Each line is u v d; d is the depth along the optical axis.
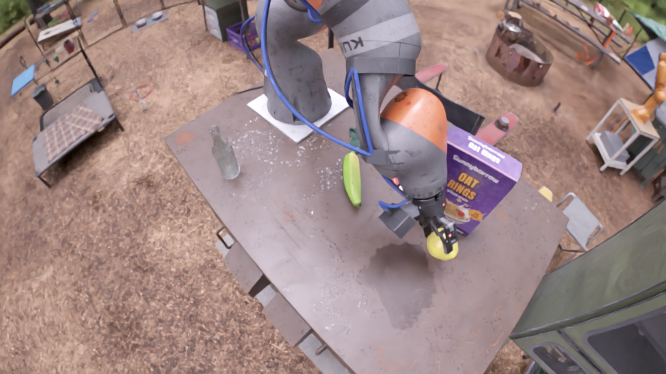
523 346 0.824
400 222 0.575
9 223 1.720
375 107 0.454
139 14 3.515
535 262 0.772
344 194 0.873
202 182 0.875
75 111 2.175
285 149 0.955
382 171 0.523
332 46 1.445
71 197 1.907
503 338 0.657
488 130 1.590
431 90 1.294
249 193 0.861
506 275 0.751
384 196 0.874
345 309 0.698
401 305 0.706
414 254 0.780
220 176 0.890
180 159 0.921
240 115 1.035
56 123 2.086
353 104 0.497
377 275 0.747
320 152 0.953
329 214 0.836
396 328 0.675
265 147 0.957
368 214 0.840
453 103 1.243
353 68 0.433
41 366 1.201
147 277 1.640
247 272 0.970
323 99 0.985
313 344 1.505
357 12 0.382
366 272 0.750
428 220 0.625
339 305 0.703
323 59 1.241
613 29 2.933
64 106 2.444
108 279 1.600
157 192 1.973
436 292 0.725
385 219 0.608
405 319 0.688
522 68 2.740
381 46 0.404
